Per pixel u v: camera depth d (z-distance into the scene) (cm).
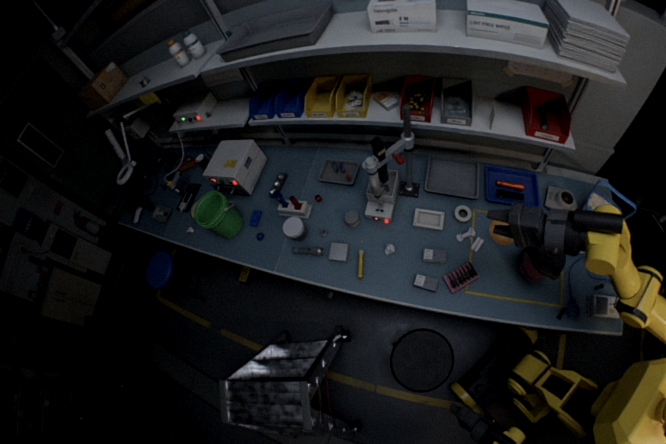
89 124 243.7
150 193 165.7
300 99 96.3
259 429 107.2
